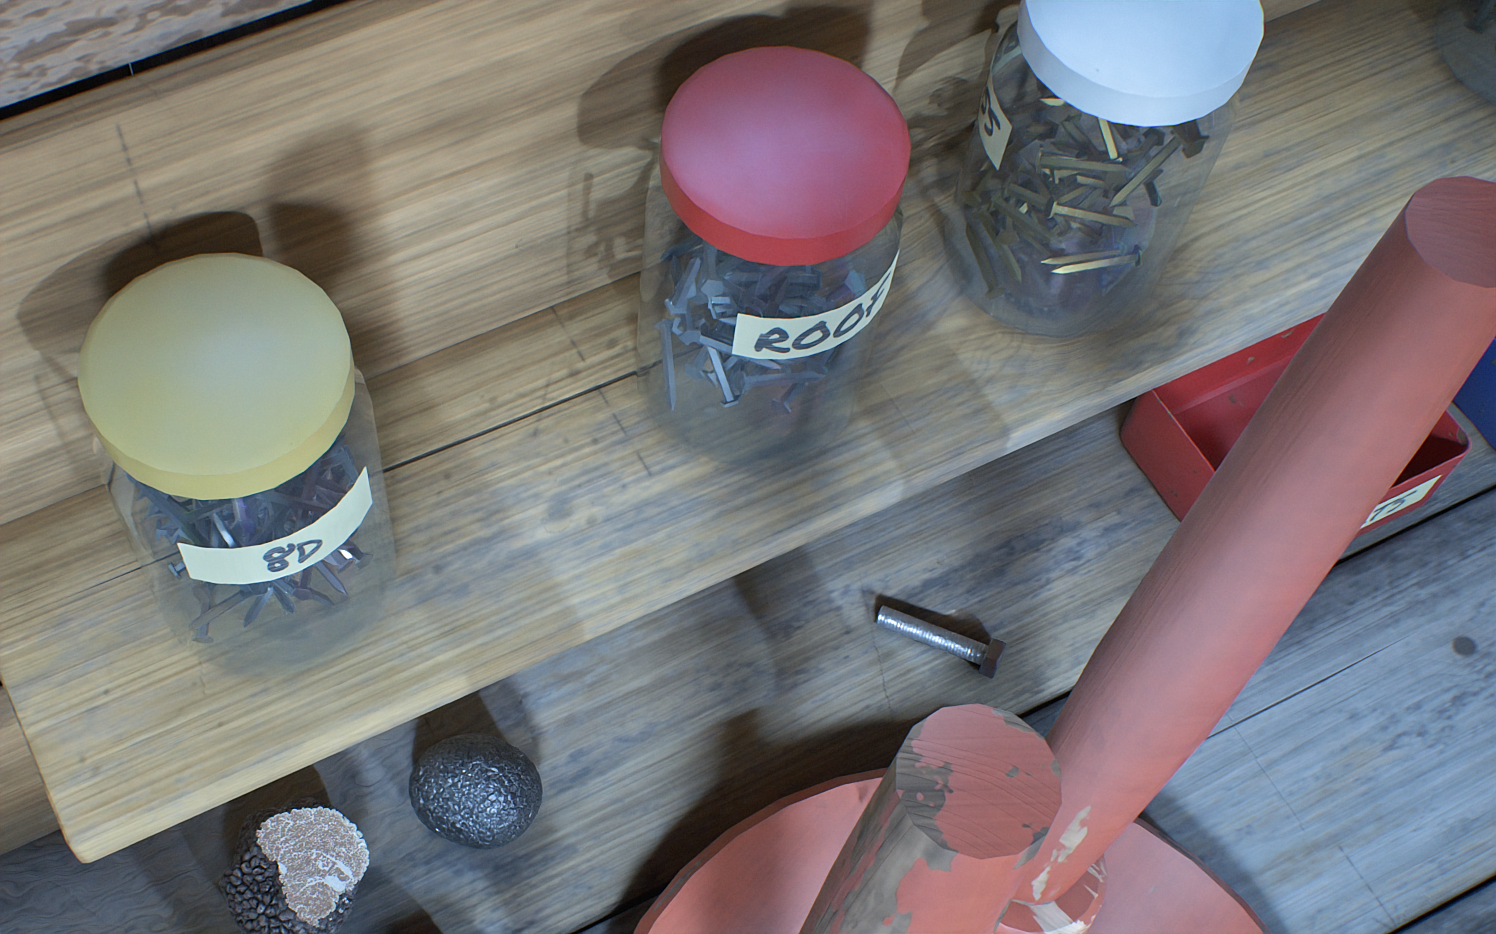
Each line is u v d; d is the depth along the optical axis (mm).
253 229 523
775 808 750
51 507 588
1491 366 853
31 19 441
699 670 812
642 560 586
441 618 574
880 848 317
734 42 556
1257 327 639
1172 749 542
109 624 570
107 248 502
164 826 555
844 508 599
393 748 792
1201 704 514
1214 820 787
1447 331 363
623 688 807
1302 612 834
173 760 550
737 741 797
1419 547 851
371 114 507
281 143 500
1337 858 780
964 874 303
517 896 763
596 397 613
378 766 788
